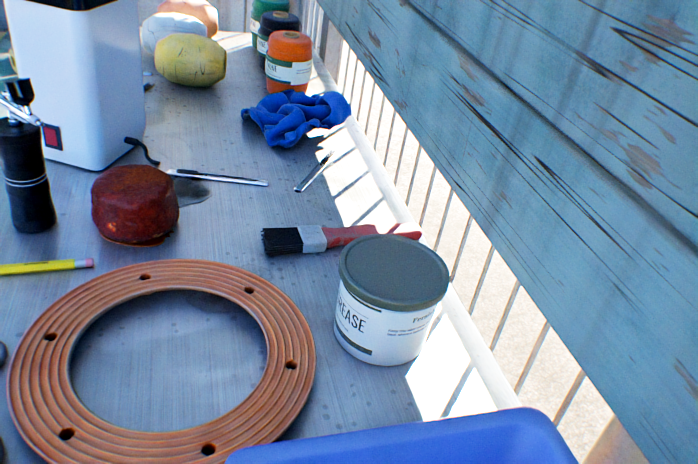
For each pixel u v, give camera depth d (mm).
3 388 468
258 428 446
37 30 650
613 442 574
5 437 434
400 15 832
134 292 552
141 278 575
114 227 619
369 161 878
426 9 748
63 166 751
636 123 409
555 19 493
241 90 1034
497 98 585
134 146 818
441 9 705
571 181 477
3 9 1825
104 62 688
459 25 661
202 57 964
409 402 513
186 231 673
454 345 579
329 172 833
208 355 526
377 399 511
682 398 376
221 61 983
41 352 477
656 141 392
